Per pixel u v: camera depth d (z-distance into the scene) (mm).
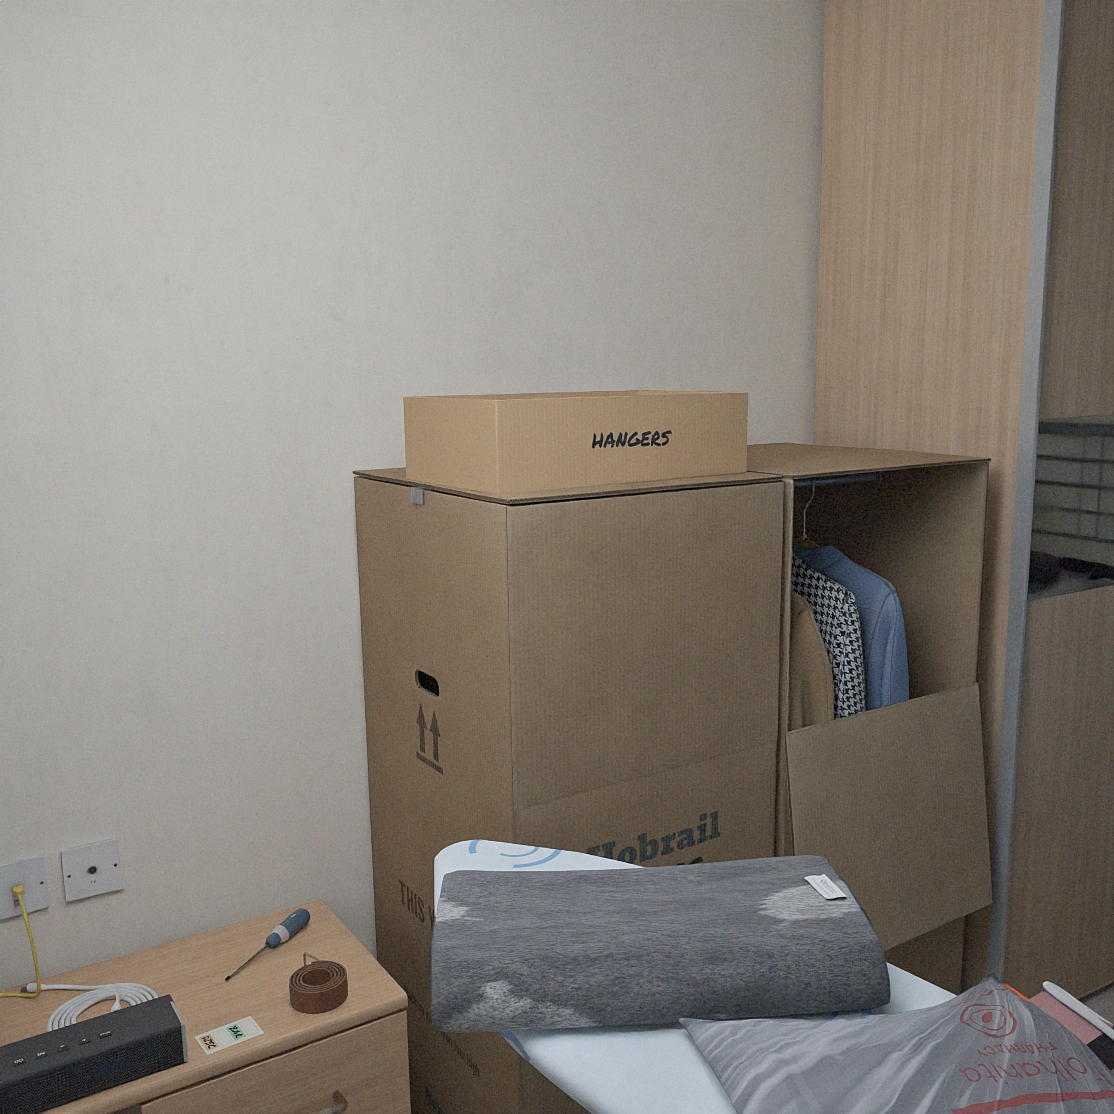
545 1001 952
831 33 2302
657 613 1600
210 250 1715
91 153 1603
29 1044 1419
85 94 1588
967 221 2059
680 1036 956
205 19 1663
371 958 1727
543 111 2003
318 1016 1573
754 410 2392
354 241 1841
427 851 1777
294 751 1912
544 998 952
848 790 1868
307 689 1909
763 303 2362
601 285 2126
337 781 1965
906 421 2235
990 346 2043
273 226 1763
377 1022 1606
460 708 1616
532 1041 958
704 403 1679
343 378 1865
